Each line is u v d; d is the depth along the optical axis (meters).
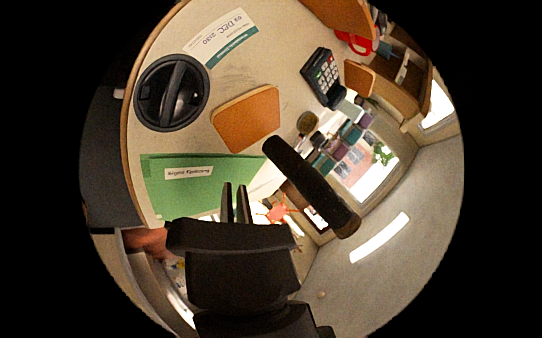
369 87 0.209
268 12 0.051
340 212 0.192
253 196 0.546
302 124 0.311
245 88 0.149
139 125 0.074
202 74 0.077
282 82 0.178
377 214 1.775
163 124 0.084
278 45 0.110
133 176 0.098
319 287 1.187
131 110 0.053
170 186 0.169
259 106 0.169
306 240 2.857
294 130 0.338
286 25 0.079
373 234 1.394
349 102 0.364
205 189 0.253
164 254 1.903
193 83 0.081
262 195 0.630
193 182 0.209
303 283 1.596
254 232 0.080
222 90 0.130
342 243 2.089
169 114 0.083
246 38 0.081
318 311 0.625
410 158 1.482
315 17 0.067
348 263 1.292
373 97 1.855
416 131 1.115
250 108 0.161
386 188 1.860
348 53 0.175
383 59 0.200
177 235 0.050
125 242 0.552
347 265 1.263
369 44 0.072
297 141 0.380
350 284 0.801
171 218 0.226
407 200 1.056
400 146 1.600
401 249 0.552
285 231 0.093
